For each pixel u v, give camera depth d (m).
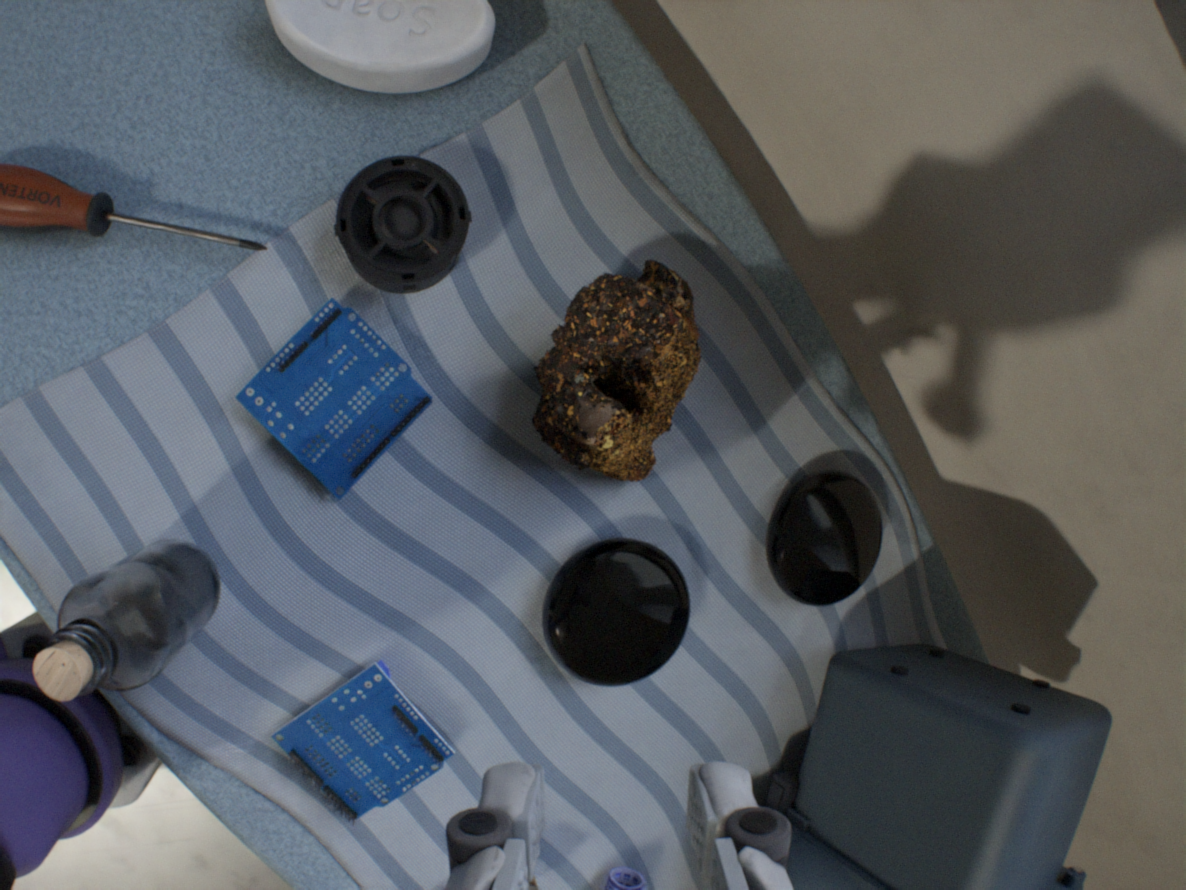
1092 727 0.207
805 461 0.301
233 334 0.235
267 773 0.244
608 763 0.284
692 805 0.129
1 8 0.197
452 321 0.258
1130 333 0.210
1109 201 0.187
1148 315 0.198
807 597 0.284
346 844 0.254
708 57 0.326
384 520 0.254
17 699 0.282
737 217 0.288
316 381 0.235
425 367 0.256
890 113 0.252
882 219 0.300
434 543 0.260
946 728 0.220
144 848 0.398
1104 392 0.237
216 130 0.229
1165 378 0.204
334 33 0.215
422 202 0.229
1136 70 0.149
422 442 0.257
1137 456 0.237
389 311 0.251
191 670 0.236
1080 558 0.306
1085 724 0.206
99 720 0.313
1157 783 0.326
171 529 0.233
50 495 0.218
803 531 0.278
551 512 0.271
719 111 0.351
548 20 0.261
